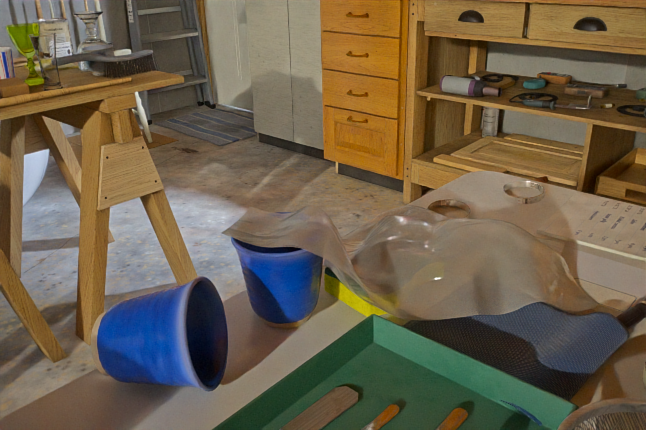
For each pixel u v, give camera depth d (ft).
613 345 1.579
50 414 1.445
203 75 13.815
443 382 1.493
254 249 1.799
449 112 9.043
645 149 7.711
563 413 1.307
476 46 8.832
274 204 8.727
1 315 6.231
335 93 8.850
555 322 1.705
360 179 9.530
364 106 8.550
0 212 6.832
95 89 5.145
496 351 1.592
